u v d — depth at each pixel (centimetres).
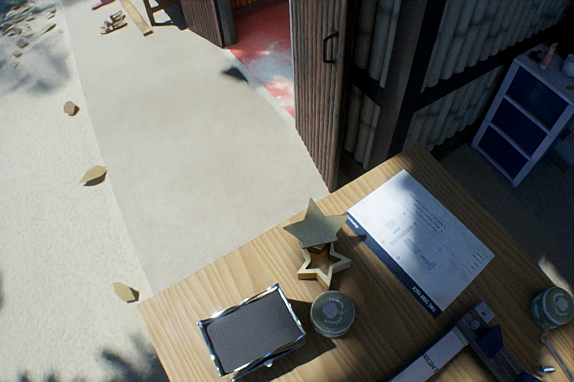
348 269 69.8
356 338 62.0
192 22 253.8
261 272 70.3
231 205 172.8
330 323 58.7
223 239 162.7
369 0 101.2
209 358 60.9
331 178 161.9
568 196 165.1
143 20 278.7
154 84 229.5
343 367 59.2
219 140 196.9
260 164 186.0
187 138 199.1
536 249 150.1
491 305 63.2
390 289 66.9
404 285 67.1
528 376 48.8
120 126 208.6
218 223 167.5
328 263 70.1
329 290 67.6
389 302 65.5
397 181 80.9
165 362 60.5
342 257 67.6
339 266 67.1
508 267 67.3
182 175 184.5
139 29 274.0
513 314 61.6
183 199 176.0
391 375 57.7
